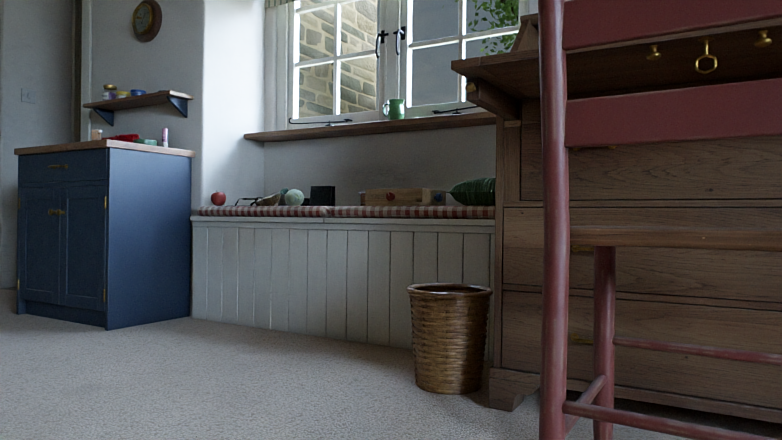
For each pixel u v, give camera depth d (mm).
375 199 2064
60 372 1620
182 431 1186
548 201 713
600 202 1237
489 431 1206
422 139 2431
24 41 3548
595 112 681
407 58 2512
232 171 2706
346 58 2689
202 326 2325
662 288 1170
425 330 1466
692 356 1142
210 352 1880
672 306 1161
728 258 1111
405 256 1957
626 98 662
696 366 1138
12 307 2746
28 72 3570
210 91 2583
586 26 673
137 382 1531
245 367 1697
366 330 2037
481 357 1487
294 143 2791
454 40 2405
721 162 1118
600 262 1018
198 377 1586
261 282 2295
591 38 670
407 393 1462
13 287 3498
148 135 2738
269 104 2875
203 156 2554
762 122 588
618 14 653
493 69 1065
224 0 2651
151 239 2378
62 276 2370
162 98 2559
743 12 586
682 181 1153
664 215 1169
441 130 2387
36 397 1396
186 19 2605
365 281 2040
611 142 671
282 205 2434
